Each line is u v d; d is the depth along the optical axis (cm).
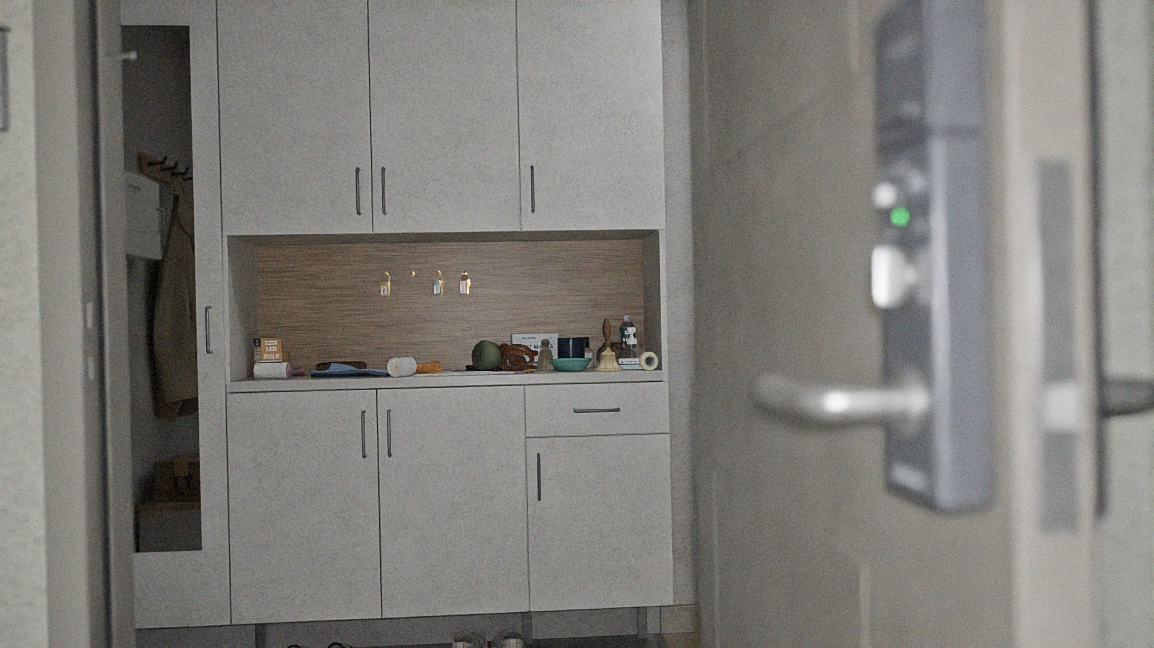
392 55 288.2
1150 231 71.4
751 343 110.8
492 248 327.1
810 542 90.9
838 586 83.5
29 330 138.4
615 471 293.7
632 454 294.1
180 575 284.2
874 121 73.2
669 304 333.2
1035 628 54.1
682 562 333.8
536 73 291.5
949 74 55.9
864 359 76.3
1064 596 54.2
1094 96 56.6
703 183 134.9
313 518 287.0
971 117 56.2
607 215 293.2
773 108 99.9
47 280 137.8
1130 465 74.3
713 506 132.3
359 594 288.1
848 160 78.9
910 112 57.6
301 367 322.5
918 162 57.7
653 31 294.1
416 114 288.8
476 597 290.7
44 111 137.7
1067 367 54.0
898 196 60.7
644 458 294.4
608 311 330.2
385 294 321.6
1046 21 54.0
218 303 284.7
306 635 324.3
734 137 116.7
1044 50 54.0
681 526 333.8
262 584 285.9
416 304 325.3
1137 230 72.9
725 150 121.4
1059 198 54.0
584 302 329.5
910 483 59.8
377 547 288.4
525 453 293.6
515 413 291.4
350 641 325.4
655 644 321.8
